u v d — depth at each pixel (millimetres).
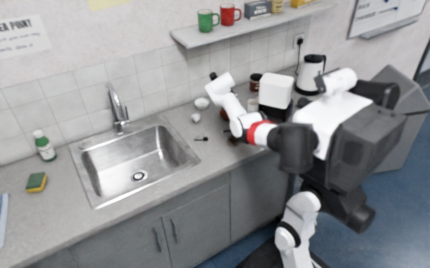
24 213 1387
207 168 1559
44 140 1563
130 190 1463
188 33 1664
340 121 1029
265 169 1841
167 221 1619
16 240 1287
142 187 1473
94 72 1605
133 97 1794
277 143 1028
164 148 1929
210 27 1650
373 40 2725
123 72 1684
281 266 1941
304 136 976
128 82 1730
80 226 1326
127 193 1448
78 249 1397
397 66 3171
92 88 1644
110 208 1391
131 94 1778
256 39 2035
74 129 1715
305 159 991
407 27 2889
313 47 2375
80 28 1475
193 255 1929
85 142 1704
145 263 1713
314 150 1047
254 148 1663
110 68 1637
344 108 1087
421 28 3020
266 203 2063
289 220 1543
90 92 1650
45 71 1496
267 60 2185
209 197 1699
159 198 1433
